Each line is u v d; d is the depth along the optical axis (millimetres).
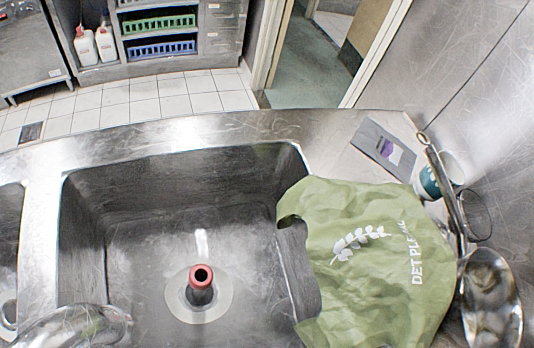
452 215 305
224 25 1507
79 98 1762
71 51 1482
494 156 341
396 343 296
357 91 752
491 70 288
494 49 262
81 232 504
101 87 1809
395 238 314
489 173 362
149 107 1706
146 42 1788
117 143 470
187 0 1329
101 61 1684
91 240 559
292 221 535
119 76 1804
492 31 248
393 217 361
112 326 124
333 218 407
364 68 681
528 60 198
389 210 370
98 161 452
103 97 1758
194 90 1785
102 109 1703
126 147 465
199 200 652
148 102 1728
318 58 2063
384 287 303
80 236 495
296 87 1846
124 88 1798
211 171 539
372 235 334
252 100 1754
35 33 1237
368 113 530
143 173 502
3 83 1478
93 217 589
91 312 108
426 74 466
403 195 362
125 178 505
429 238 296
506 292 268
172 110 1694
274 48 1499
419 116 533
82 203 524
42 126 1651
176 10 1642
